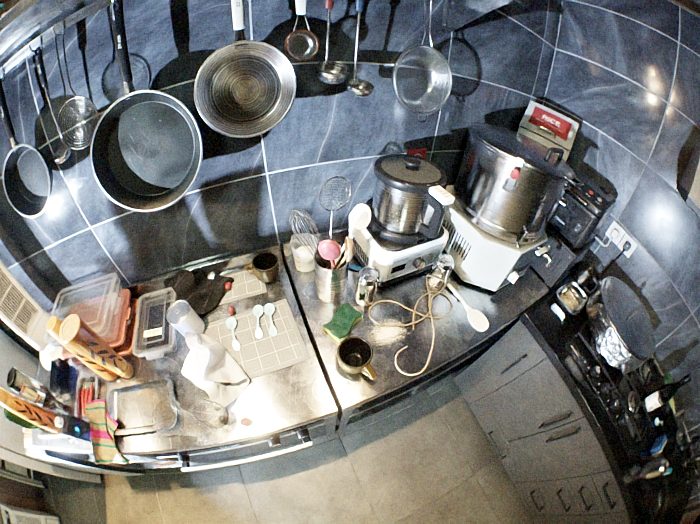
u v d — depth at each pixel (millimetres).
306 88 564
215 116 460
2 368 370
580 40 465
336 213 905
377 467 1044
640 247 550
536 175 514
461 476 951
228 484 925
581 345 604
